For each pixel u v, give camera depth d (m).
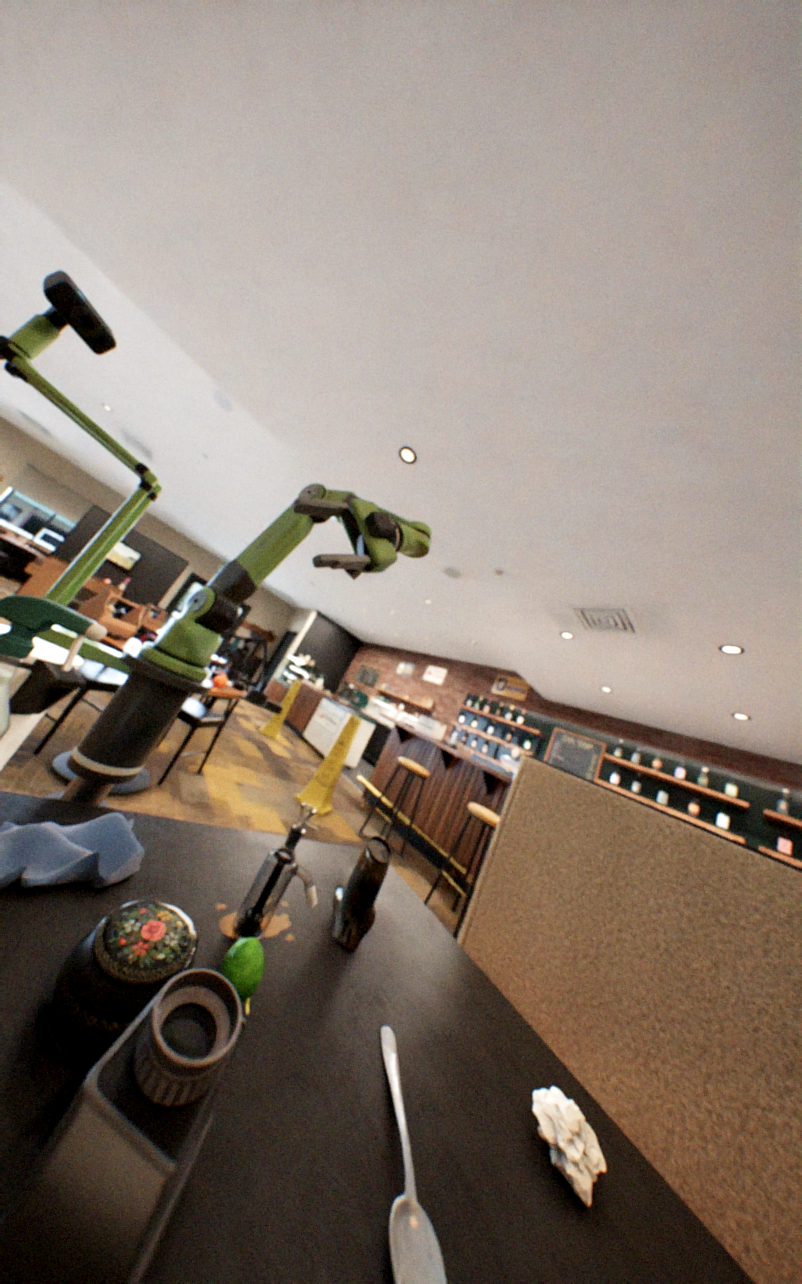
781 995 0.594
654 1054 0.653
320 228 1.209
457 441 1.760
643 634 2.551
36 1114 0.191
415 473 2.124
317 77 0.911
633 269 0.956
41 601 0.348
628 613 2.394
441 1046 0.367
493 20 0.732
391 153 0.971
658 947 0.718
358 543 0.486
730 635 2.120
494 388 1.430
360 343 1.526
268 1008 0.313
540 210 0.938
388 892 0.634
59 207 1.612
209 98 1.043
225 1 0.869
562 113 0.792
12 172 1.563
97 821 0.391
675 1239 0.295
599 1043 0.707
